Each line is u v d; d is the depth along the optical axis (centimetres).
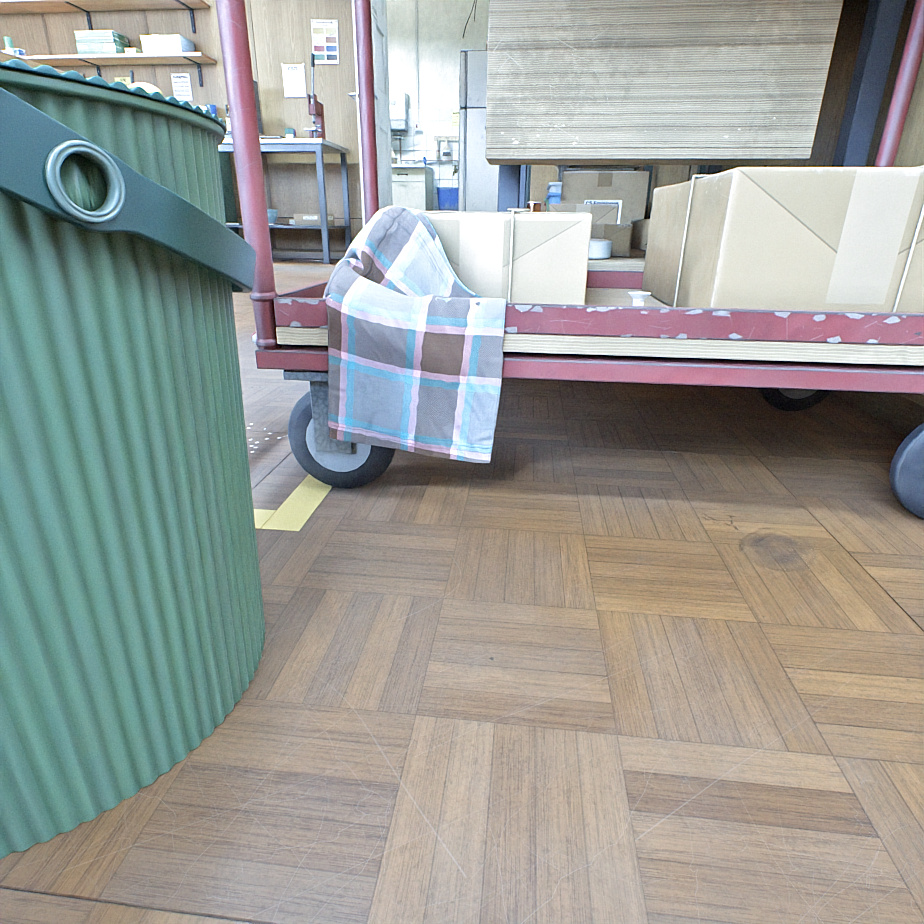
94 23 439.1
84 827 29.9
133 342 25.6
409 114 677.7
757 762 33.9
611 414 95.7
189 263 28.1
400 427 60.2
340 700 38.0
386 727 36.0
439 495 66.6
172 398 28.0
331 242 479.8
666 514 62.9
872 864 28.6
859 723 36.7
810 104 87.1
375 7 380.3
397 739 35.2
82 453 24.8
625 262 114.5
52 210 20.4
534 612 46.8
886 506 65.2
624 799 31.7
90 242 23.1
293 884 27.4
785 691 39.1
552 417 93.9
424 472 72.7
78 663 27.2
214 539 32.9
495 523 60.6
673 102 89.0
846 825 30.4
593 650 42.7
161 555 29.2
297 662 41.2
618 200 203.9
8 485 23.0
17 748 26.7
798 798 31.8
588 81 89.2
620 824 30.3
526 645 43.1
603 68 88.4
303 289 65.9
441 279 59.3
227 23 49.1
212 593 33.3
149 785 32.1
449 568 52.6
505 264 62.0
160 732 31.7
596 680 39.9
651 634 44.4
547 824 30.3
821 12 82.9
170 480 28.8
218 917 26.2
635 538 58.0
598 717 36.9
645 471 73.8
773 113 88.1
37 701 26.6
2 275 21.0
